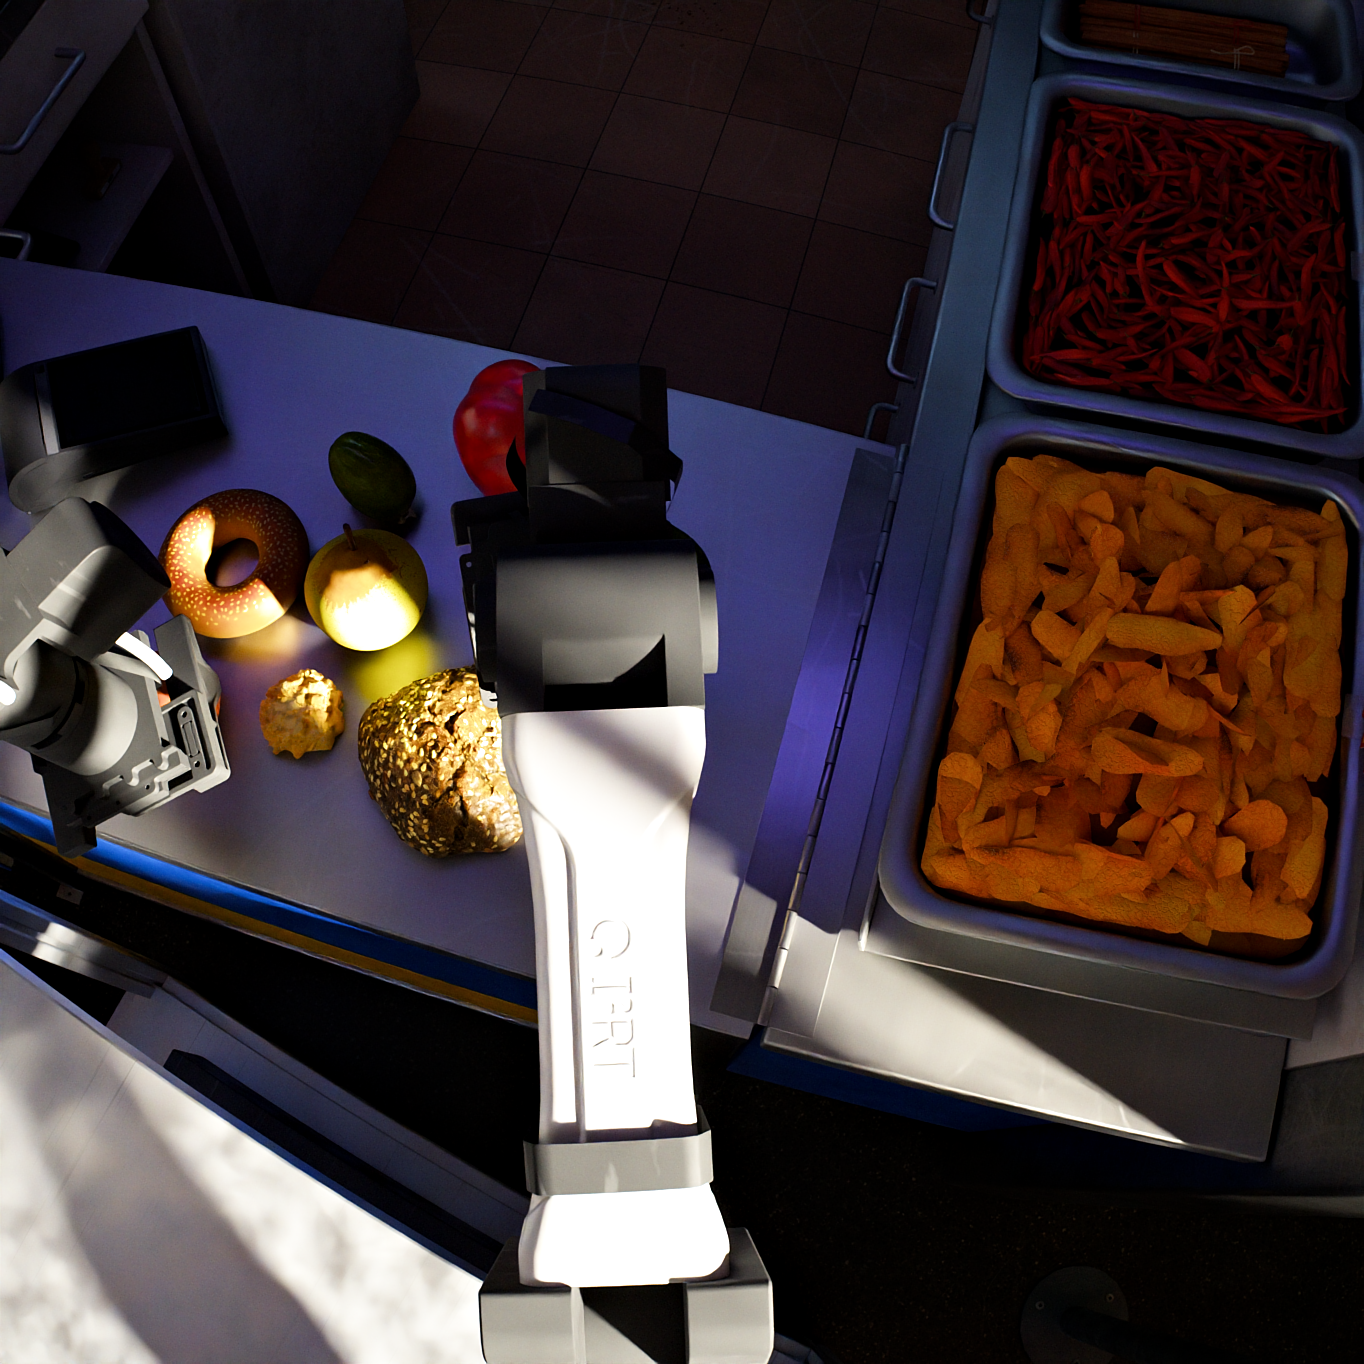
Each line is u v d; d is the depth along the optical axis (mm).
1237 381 765
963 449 848
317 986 1609
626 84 2139
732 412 856
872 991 727
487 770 738
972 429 817
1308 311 753
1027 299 828
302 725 753
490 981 1162
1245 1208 815
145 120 1445
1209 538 712
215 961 1618
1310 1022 652
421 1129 1549
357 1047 1584
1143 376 774
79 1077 711
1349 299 759
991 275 900
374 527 826
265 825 758
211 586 780
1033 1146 1195
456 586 812
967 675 714
